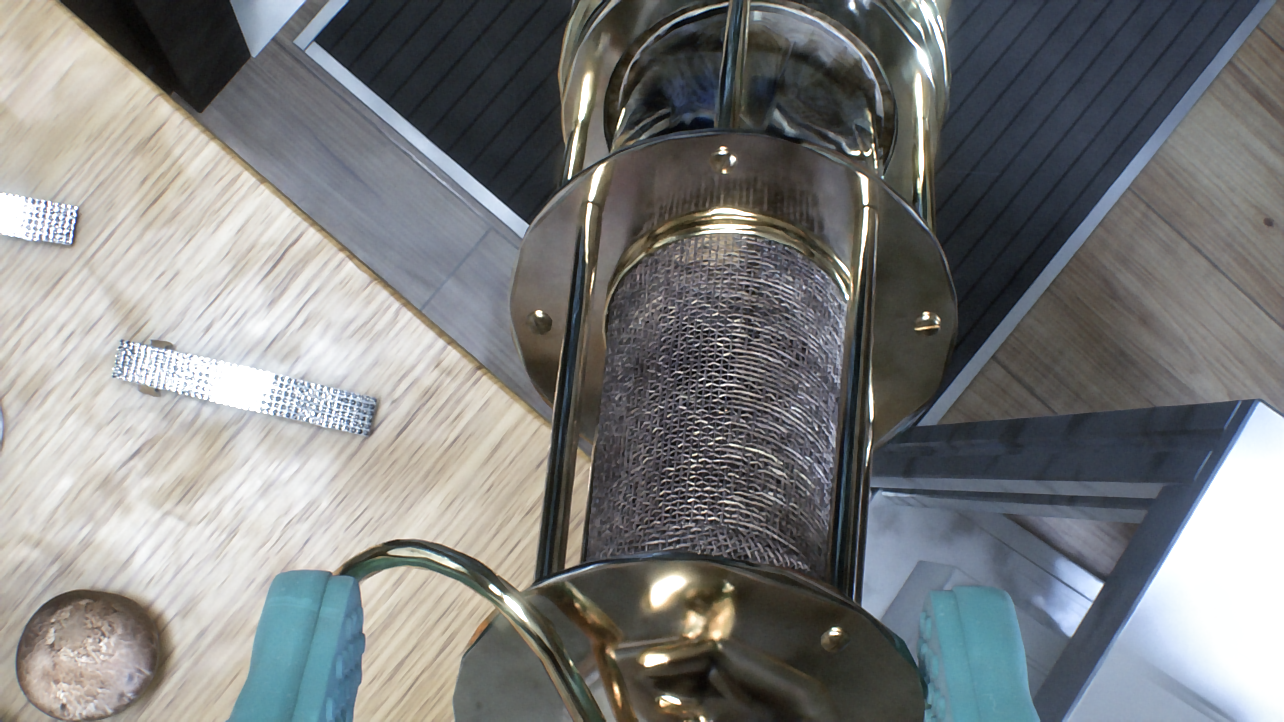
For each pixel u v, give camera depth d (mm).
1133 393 1637
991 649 255
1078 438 999
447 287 1579
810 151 313
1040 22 1638
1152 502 917
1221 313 1648
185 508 707
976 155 1627
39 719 698
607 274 331
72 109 709
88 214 708
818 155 313
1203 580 792
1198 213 1650
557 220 325
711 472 282
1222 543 794
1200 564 792
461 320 1579
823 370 309
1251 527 795
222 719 705
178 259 710
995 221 1626
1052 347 1631
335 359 715
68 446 703
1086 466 955
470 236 1583
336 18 1575
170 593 705
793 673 259
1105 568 1627
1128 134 1642
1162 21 1650
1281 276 1656
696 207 321
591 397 348
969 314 1620
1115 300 1638
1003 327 1624
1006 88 1632
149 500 706
